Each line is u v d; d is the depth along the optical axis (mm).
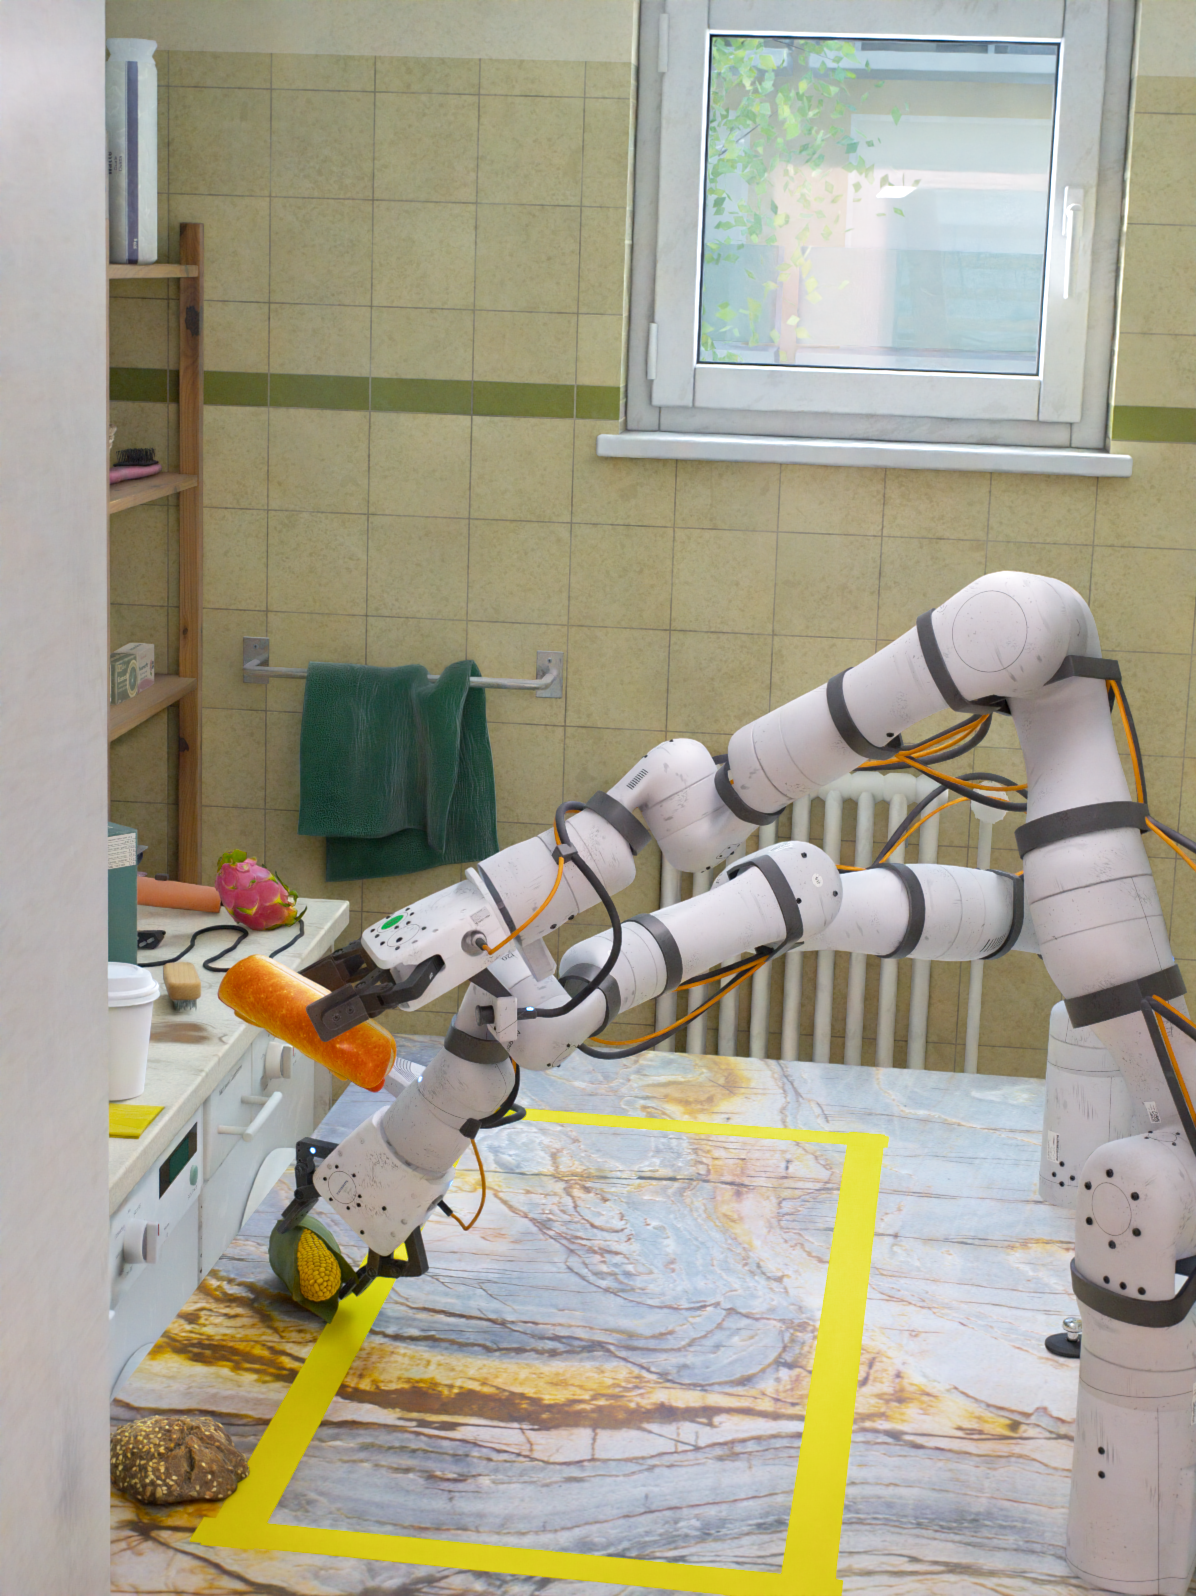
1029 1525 2051
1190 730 3898
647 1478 2108
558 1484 2093
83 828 1230
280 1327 2377
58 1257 1221
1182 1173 1895
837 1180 2803
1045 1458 2167
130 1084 2679
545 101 3822
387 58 3834
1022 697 2001
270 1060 3220
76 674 1205
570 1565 1964
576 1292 2479
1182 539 3846
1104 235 3867
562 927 4057
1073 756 1990
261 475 3972
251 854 4088
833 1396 2271
